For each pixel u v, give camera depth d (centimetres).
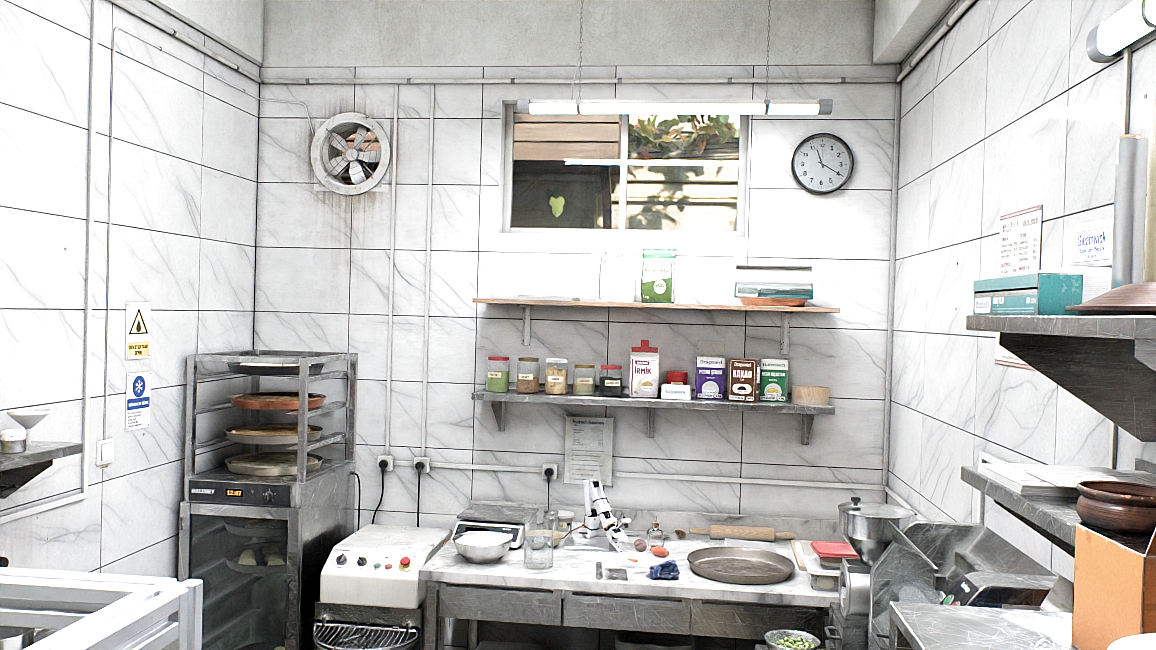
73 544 300.2
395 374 413.3
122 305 322.3
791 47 390.4
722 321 395.2
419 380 412.0
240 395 390.6
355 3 413.7
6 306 267.2
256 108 417.4
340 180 413.0
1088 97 203.0
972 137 285.2
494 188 406.8
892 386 383.2
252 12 407.5
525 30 404.3
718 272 395.2
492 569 331.4
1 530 267.9
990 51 270.7
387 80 409.7
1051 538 170.8
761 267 384.7
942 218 315.9
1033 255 231.4
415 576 352.6
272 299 420.0
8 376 268.9
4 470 239.1
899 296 375.7
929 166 335.1
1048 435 219.3
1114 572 64.0
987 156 270.5
